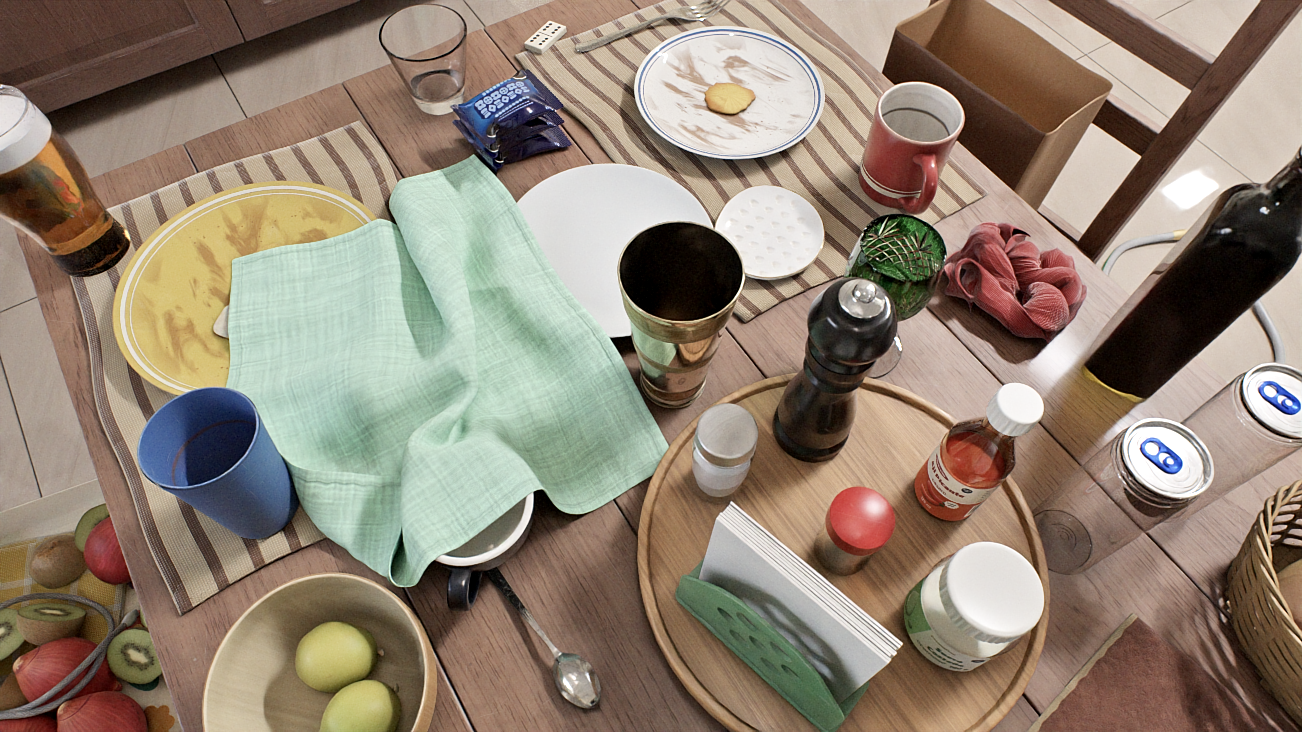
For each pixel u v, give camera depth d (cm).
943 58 112.3
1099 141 192.1
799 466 65.2
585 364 71.3
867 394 68.5
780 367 73.3
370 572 63.5
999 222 82.0
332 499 63.7
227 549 63.9
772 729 55.6
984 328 75.7
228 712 54.7
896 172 77.9
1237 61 92.6
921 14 101.6
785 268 77.8
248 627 56.2
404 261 76.0
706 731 58.3
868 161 80.1
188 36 180.0
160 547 63.9
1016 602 50.9
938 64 97.2
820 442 62.4
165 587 62.7
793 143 83.8
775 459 65.4
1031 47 100.9
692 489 64.1
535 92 82.0
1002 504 63.9
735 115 87.7
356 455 67.4
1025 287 75.6
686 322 56.6
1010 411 51.0
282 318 73.5
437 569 63.7
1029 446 69.8
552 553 64.5
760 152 83.5
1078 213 181.1
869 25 211.4
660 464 64.5
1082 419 71.2
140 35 175.0
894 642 46.0
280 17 188.1
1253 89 201.8
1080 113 94.1
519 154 84.2
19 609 85.6
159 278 75.5
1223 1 218.5
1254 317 168.0
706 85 89.9
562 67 91.7
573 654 59.9
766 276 77.1
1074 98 99.8
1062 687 60.2
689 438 66.1
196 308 74.6
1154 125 104.2
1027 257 75.7
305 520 65.2
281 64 200.7
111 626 87.3
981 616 50.5
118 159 184.4
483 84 90.6
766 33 92.2
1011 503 63.9
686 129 86.3
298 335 73.1
